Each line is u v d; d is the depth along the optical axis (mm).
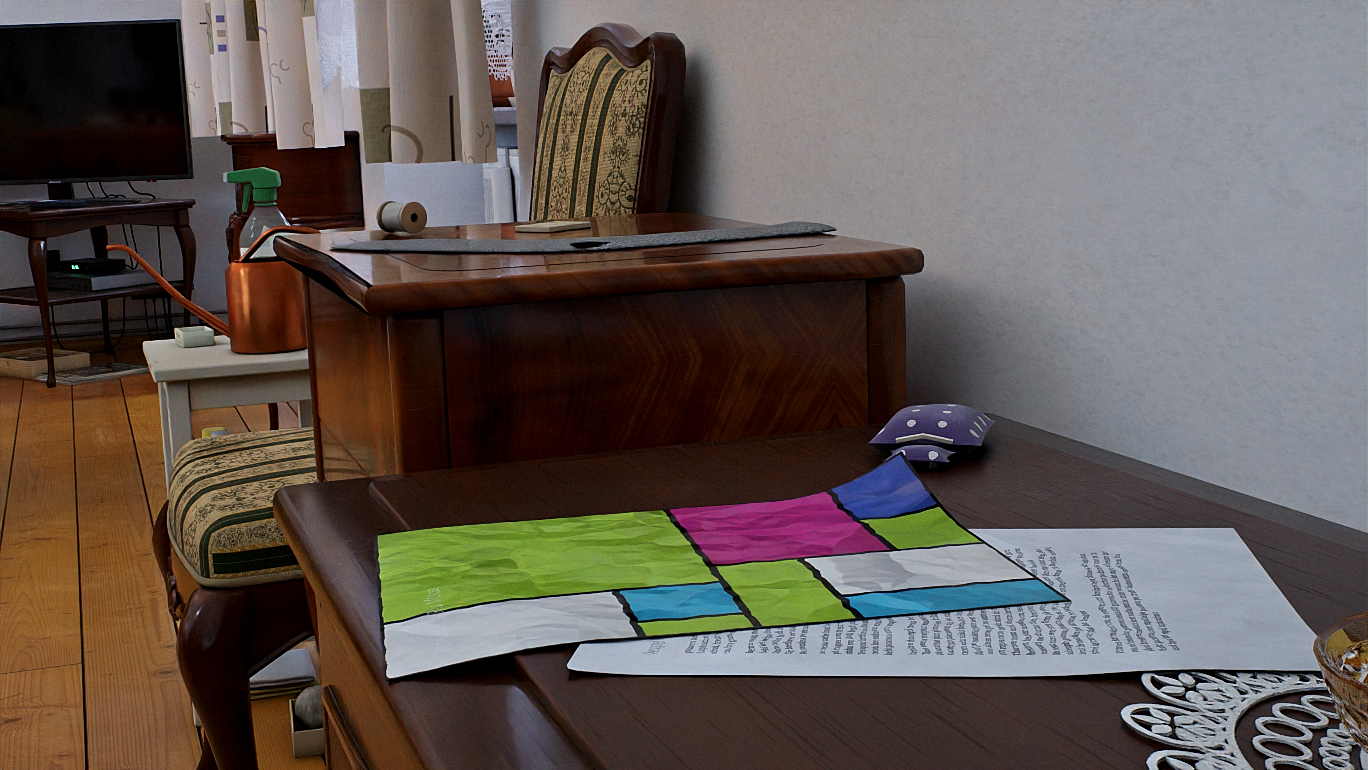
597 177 1863
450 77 2414
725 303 1217
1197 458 1048
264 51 4485
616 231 1485
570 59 2066
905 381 1270
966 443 1002
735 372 1226
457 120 2428
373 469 1293
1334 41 906
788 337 1236
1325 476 941
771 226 1419
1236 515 859
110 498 3904
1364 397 907
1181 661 637
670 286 1186
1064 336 1179
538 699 649
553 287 1155
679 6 1842
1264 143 966
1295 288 951
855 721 599
